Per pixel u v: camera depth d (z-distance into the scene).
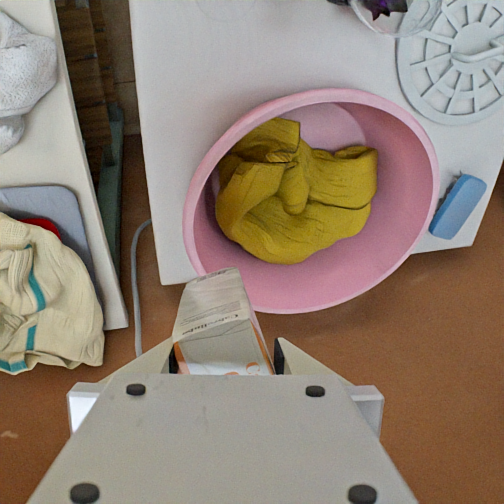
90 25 0.829
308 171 0.632
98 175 1.052
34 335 0.611
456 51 0.577
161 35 0.500
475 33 0.563
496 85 0.625
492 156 0.723
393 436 0.600
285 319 0.777
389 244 0.660
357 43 0.554
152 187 0.631
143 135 0.580
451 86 0.621
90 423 0.109
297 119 0.609
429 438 0.594
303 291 0.682
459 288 0.825
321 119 0.616
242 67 0.547
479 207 0.795
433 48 0.570
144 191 1.102
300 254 0.650
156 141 0.588
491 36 0.570
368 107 0.514
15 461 0.567
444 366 0.689
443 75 0.600
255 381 0.143
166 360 0.207
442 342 0.727
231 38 0.520
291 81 0.573
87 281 0.581
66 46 0.844
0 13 0.391
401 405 0.639
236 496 0.082
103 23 1.074
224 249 0.647
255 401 0.128
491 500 0.514
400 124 0.518
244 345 0.217
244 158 0.599
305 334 0.750
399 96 0.617
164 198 0.647
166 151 0.601
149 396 0.128
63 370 0.693
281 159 0.530
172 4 0.479
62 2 0.786
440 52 0.582
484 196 0.780
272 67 0.555
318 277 0.695
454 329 0.748
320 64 0.565
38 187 0.535
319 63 0.564
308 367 0.200
